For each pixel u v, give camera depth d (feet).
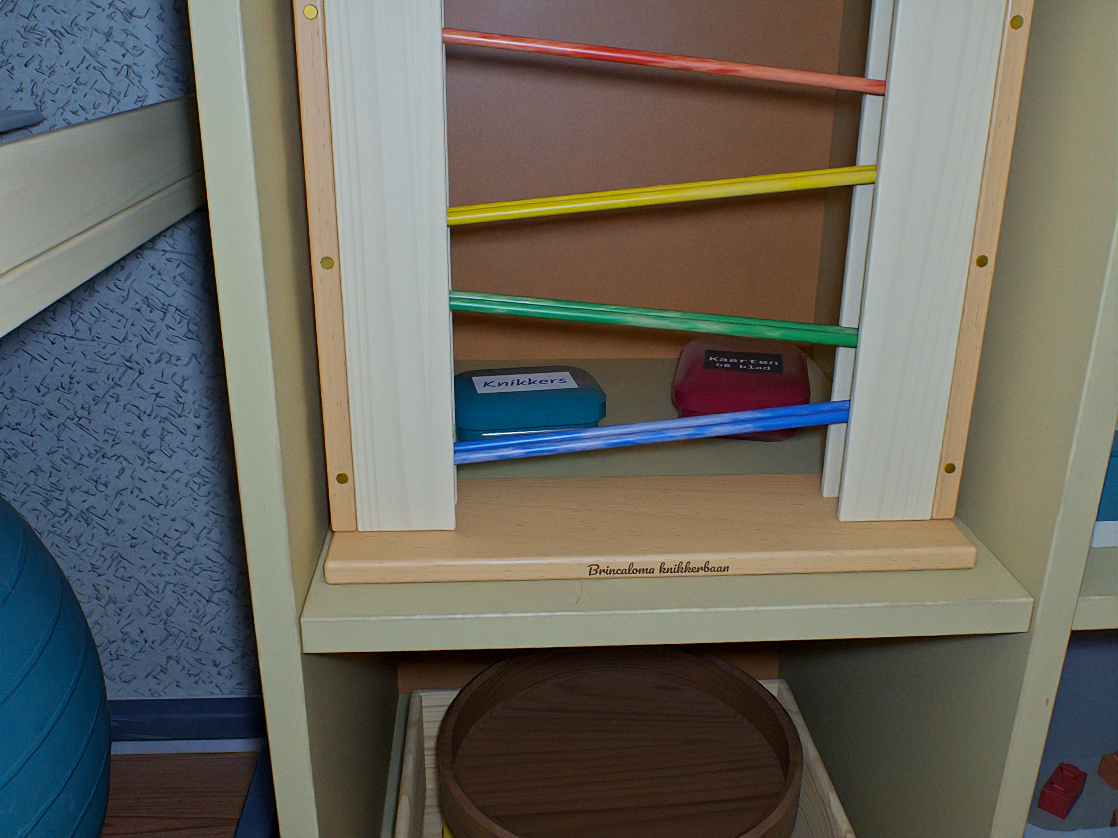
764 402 1.990
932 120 1.415
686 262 2.465
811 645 2.587
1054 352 1.438
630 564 1.527
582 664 2.387
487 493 1.723
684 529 1.608
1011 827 1.634
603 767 2.113
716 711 2.288
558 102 2.315
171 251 2.457
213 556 2.753
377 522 1.582
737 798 2.030
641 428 1.624
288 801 1.525
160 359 2.551
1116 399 1.373
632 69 2.299
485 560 1.515
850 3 2.233
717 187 1.458
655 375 2.423
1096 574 1.562
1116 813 2.327
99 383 2.563
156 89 2.324
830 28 2.293
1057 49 1.412
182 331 2.529
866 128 1.501
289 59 1.411
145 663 2.859
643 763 2.125
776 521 1.636
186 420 2.612
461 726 2.154
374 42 1.335
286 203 1.384
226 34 1.143
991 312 1.622
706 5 2.260
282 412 1.344
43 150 1.204
